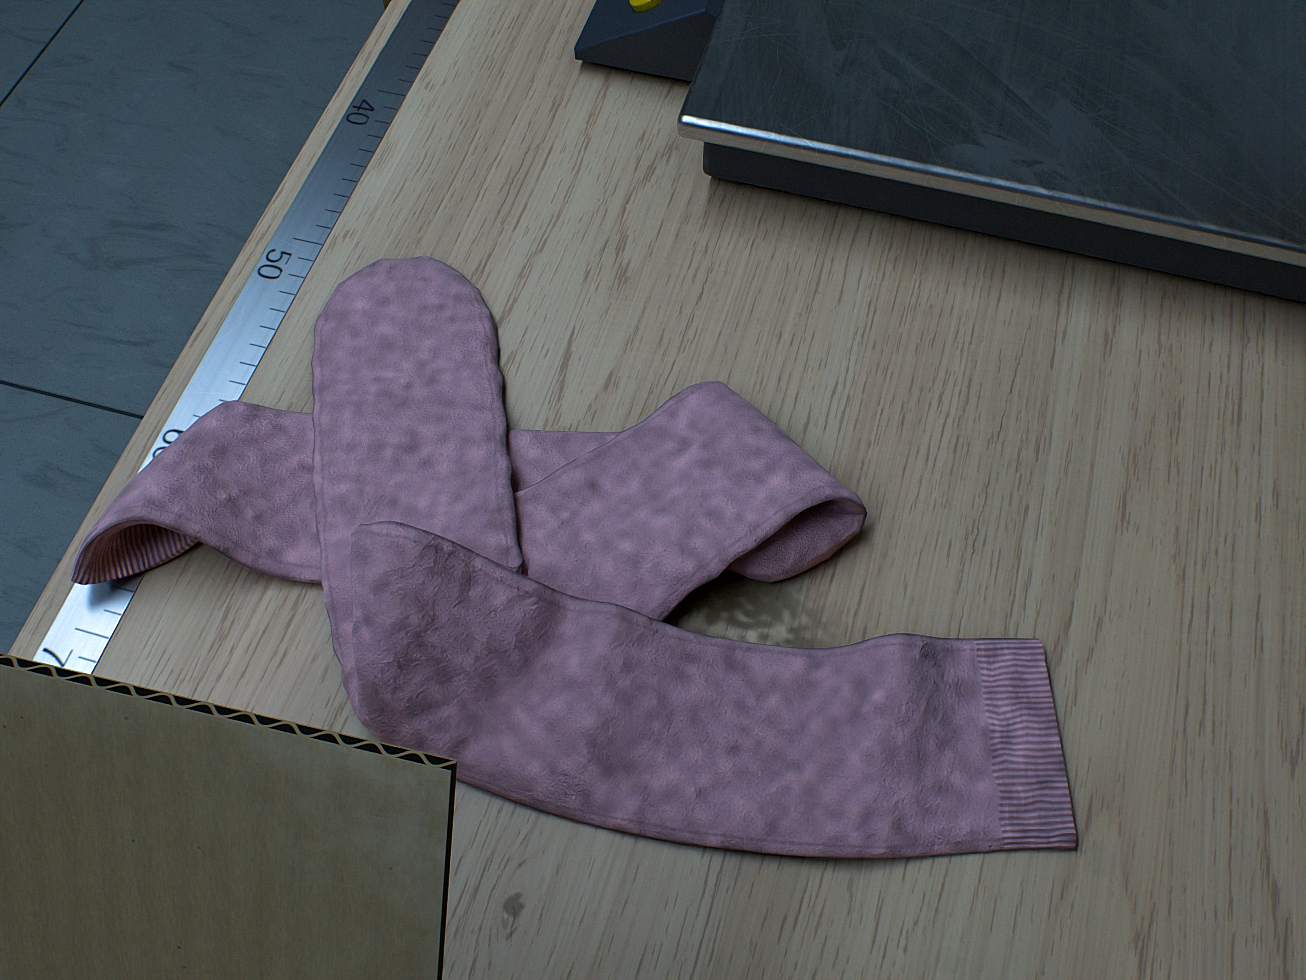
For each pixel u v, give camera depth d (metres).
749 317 0.540
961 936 0.409
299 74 1.925
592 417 0.513
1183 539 0.484
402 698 0.423
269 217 0.570
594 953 0.406
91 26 1.987
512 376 0.524
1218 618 0.467
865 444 0.507
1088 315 0.541
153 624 0.466
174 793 0.221
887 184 0.545
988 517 0.489
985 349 0.531
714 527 0.456
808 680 0.446
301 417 0.506
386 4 1.881
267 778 0.216
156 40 1.968
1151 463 0.502
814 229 0.565
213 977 0.239
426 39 0.630
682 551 0.454
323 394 0.509
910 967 0.404
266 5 2.010
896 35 0.562
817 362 0.527
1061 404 0.517
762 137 0.530
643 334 0.535
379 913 0.224
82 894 0.236
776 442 0.475
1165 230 0.510
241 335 0.534
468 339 0.526
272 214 0.571
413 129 0.598
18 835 0.233
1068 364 0.527
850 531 0.473
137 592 0.473
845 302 0.544
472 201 0.574
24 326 1.675
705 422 0.485
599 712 0.431
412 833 0.215
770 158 0.552
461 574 0.432
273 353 0.530
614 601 0.459
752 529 0.453
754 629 0.465
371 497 0.480
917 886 0.417
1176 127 0.532
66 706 0.218
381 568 0.422
